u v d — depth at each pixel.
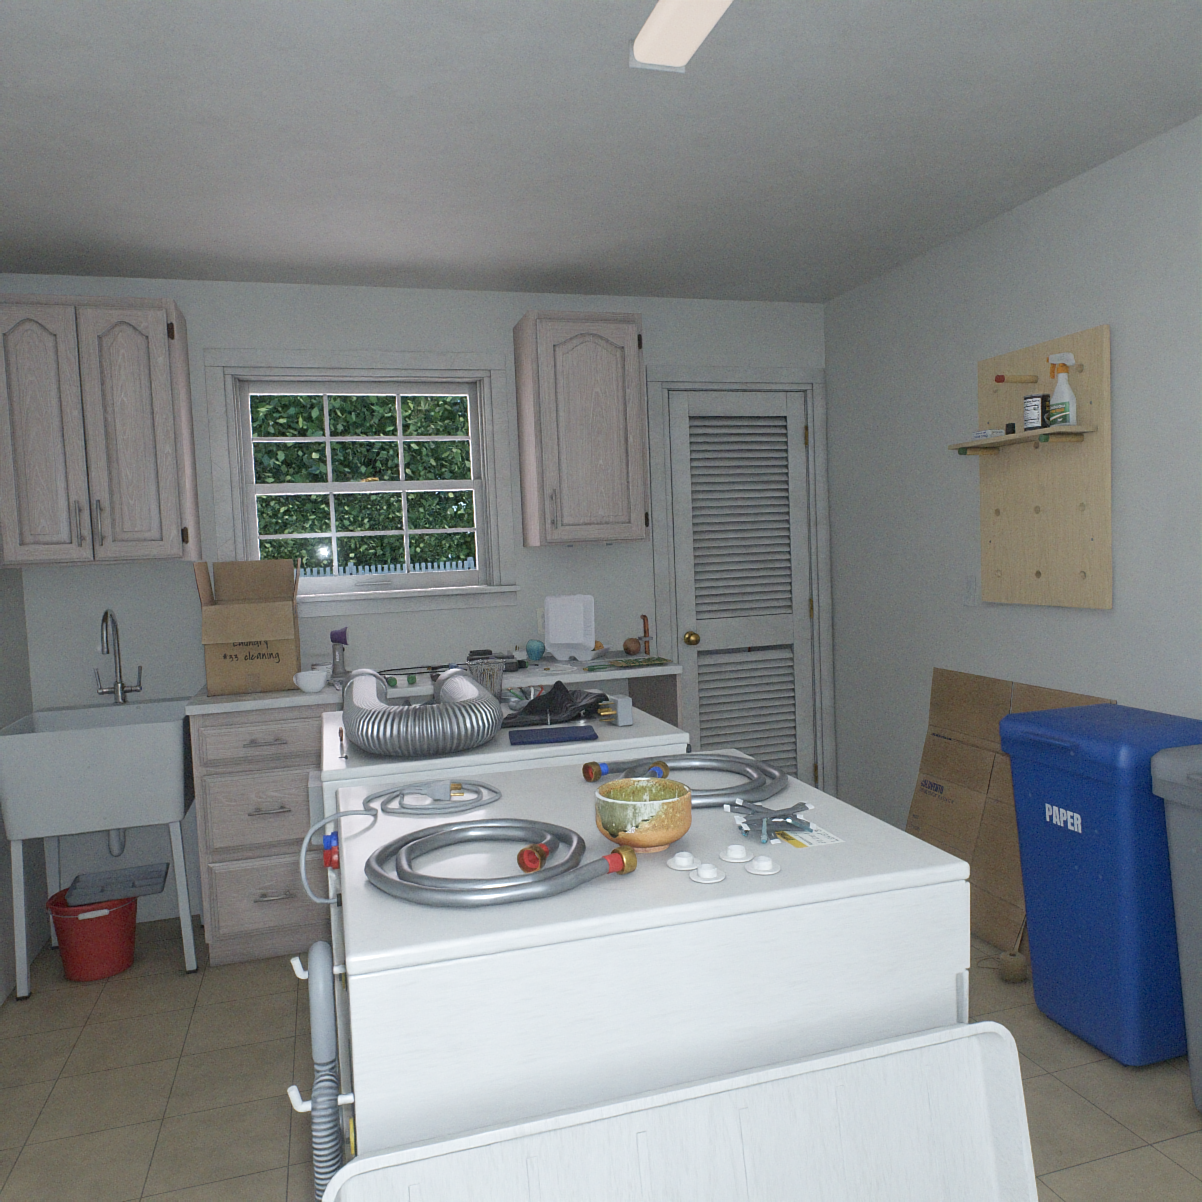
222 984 3.087
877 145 2.611
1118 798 2.292
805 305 4.348
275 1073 2.541
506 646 4.017
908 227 3.327
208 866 3.131
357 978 0.934
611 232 3.249
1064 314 2.985
